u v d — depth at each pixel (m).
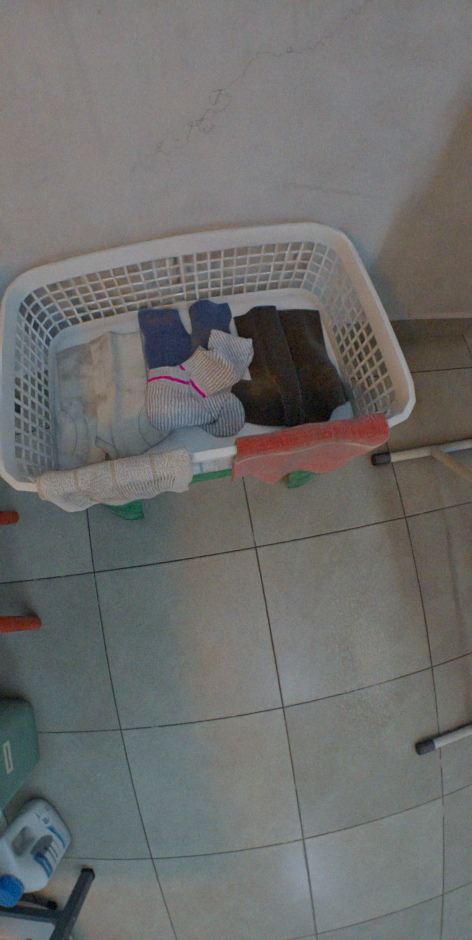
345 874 0.678
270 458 0.477
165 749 0.779
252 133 0.402
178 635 0.842
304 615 0.847
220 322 0.659
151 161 0.427
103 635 0.844
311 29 0.257
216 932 0.638
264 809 0.737
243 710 0.799
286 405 0.600
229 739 0.783
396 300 0.838
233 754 0.774
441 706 0.781
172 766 0.768
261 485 0.917
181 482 0.496
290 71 0.313
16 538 0.897
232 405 0.625
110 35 0.246
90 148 0.387
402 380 0.477
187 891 0.678
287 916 0.648
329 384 0.601
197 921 0.650
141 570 0.877
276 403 0.629
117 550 0.888
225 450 0.448
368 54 0.283
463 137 0.390
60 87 0.294
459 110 0.345
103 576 0.874
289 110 0.369
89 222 0.512
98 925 0.641
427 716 0.778
